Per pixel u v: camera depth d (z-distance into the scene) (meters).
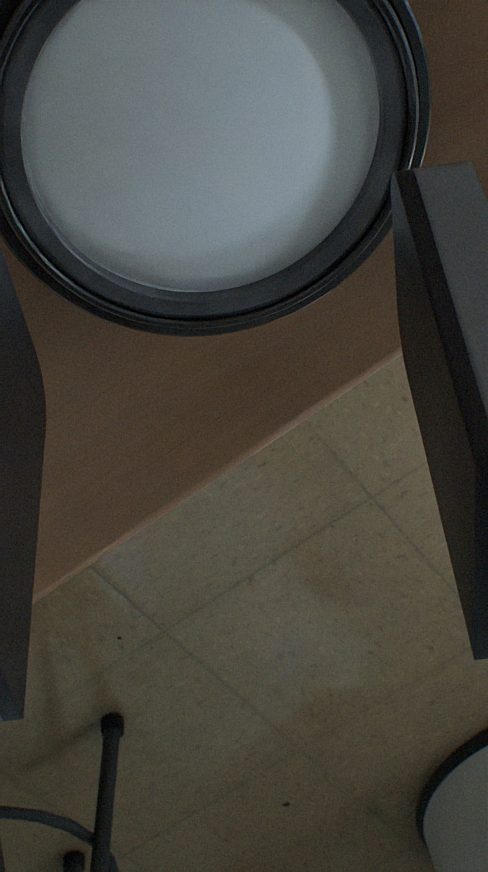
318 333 0.166
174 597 1.441
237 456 0.176
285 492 1.377
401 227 0.102
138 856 1.710
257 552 1.422
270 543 1.417
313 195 0.135
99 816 1.426
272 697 1.568
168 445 0.173
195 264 0.137
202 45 0.122
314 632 1.513
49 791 1.601
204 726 1.578
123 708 1.534
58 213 0.132
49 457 0.170
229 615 1.472
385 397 1.324
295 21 0.123
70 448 0.170
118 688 1.512
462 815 1.634
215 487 1.356
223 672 1.527
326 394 0.172
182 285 0.139
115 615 1.441
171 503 0.179
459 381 0.083
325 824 1.739
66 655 1.465
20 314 0.113
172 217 0.133
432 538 1.455
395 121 0.130
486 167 0.156
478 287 0.090
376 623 1.522
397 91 0.128
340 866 1.803
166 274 0.138
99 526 0.179
